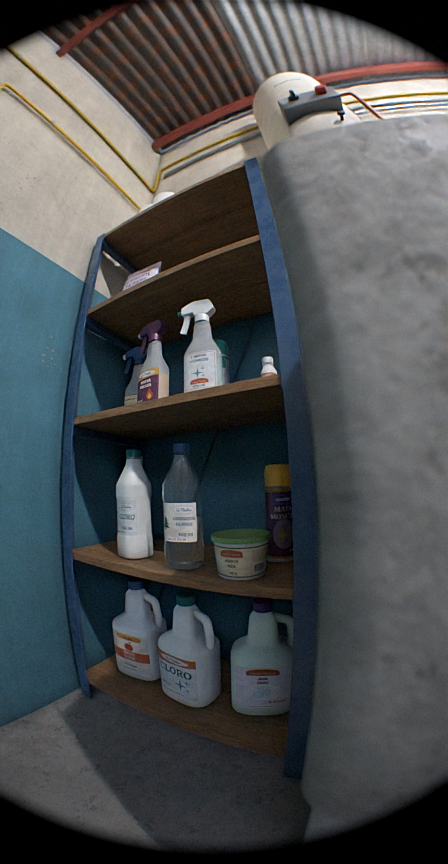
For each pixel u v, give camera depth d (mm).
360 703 75
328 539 109
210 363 573
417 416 91
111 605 757
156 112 1080
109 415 625
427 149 95
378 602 84
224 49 686
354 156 118
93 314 762
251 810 206
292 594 381
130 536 589
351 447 103
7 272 569
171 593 798
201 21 508
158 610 633
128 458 653
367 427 100
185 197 708
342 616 93
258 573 449
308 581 371
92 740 365
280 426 743
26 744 295
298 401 430
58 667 527
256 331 826
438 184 92
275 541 548
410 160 100
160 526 858
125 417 633
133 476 627
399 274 100
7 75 372
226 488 782
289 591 384
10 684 395
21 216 586
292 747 298
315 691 99
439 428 86
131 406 597
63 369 742
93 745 350
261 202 538
